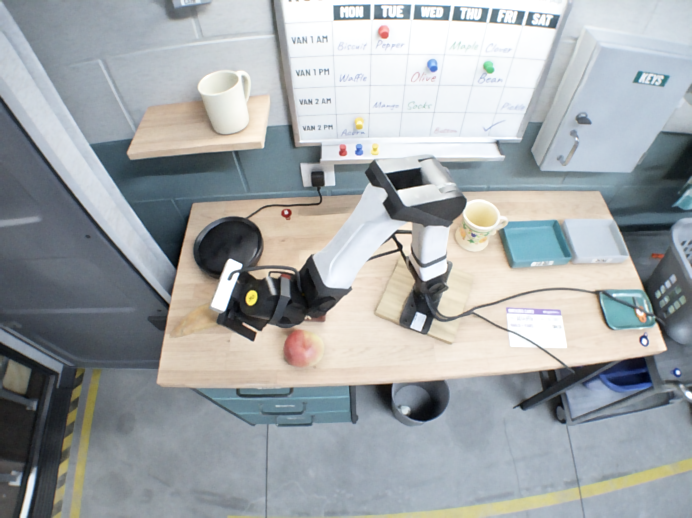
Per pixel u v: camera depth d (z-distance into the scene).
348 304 0.894
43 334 1.264
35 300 1.027
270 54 0.709
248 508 1.371
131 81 0.721
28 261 0.844
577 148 0.846
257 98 0.776
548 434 1.518
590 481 1.399
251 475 1.442
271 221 1.022
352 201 1.058
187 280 0.926
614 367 1.514
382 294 0.908
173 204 1.067
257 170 0.978
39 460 1.395
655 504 1.318
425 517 1.359
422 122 0.856
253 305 0.600
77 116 0.773
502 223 0.944
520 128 0.870
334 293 0.628
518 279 0.928
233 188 1.029
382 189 0.542
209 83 0.677
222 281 0.645
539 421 1.550
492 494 1.398
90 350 1.417
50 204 0.666
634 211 1.195
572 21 0.654
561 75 0.763
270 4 0.623
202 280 0.926
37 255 0.809
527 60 0.720
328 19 0.642
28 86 0.495
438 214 0.534
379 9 0.630
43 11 0.558
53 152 0.575
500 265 0.949
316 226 1.013
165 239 1.209
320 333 0.856
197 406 1.588
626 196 1.126
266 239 0.991
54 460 1.413
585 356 0.819
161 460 1.455
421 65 0.732
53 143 0.570
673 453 1.427
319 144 0.892
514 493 1.395
